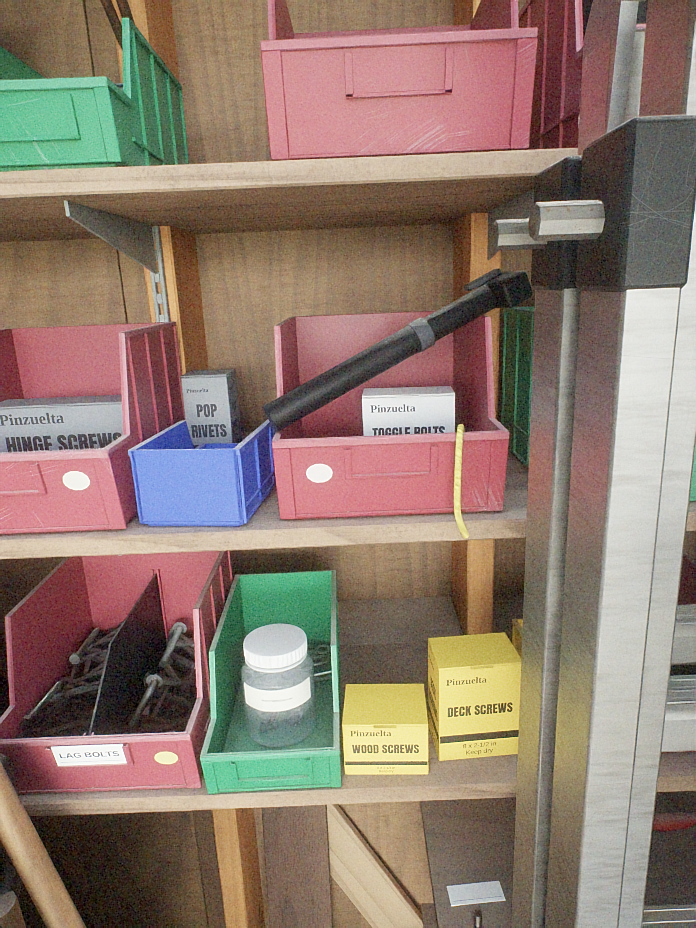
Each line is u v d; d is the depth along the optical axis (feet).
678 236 0.967
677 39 0.946
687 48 0.923
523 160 1.643
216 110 2.840
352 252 3.011
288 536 1.925
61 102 1.581
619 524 1.102
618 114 1.201
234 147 2.882
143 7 2.337
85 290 3.047
